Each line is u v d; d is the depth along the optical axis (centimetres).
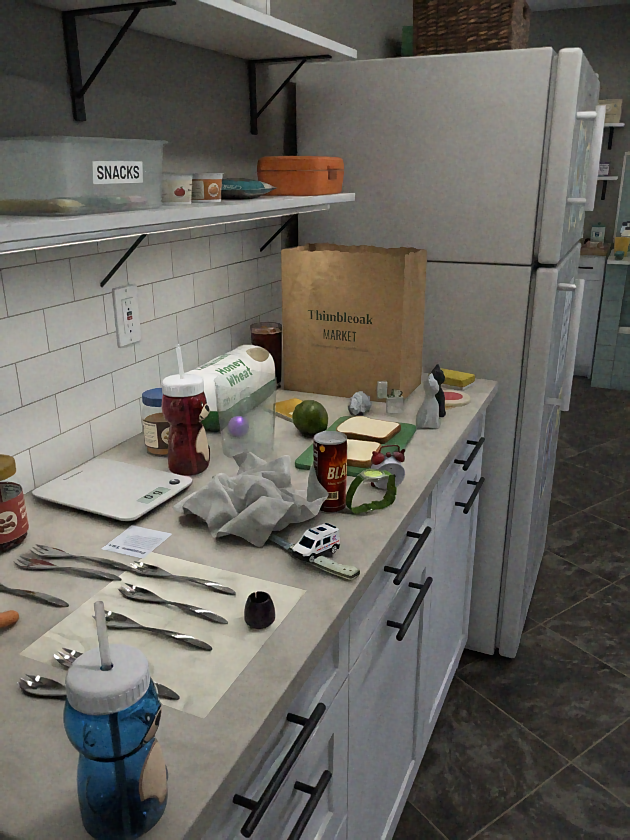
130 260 135.9
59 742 67.4
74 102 118.1
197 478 124.6
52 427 122.8
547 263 170.6
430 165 174.1
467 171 171.0
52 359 120.6
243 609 87.5
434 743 184.4
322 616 86.1
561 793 169.5
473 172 170.5
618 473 345.6
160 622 85.1
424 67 167.5
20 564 97.0
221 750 66.3
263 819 80.3
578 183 189.1
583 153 191.7
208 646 80.3
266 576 94.6
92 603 88.9
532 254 171.5
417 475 125.3
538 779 173.4
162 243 144.4
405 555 126.8
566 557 271.7
